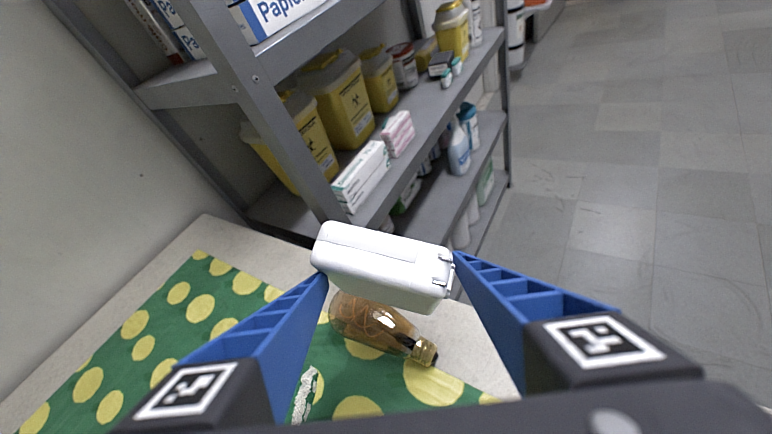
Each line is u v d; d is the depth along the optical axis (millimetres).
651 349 63
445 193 1137
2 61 455
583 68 2231
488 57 1036
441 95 911
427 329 352
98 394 446
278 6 435
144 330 509
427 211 1104
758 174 1255
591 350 66
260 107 389
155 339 486
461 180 1157
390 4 1180
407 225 1089
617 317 76
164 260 639
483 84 2404
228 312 474
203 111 704
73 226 557
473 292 133
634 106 1780
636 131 1643
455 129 1071
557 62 2410
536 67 2464
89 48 513
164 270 613
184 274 580
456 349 326
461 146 1099
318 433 50
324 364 363
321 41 451
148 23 521
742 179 1264
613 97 1898
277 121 413
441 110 850
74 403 449
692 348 947
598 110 1861
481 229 1414
